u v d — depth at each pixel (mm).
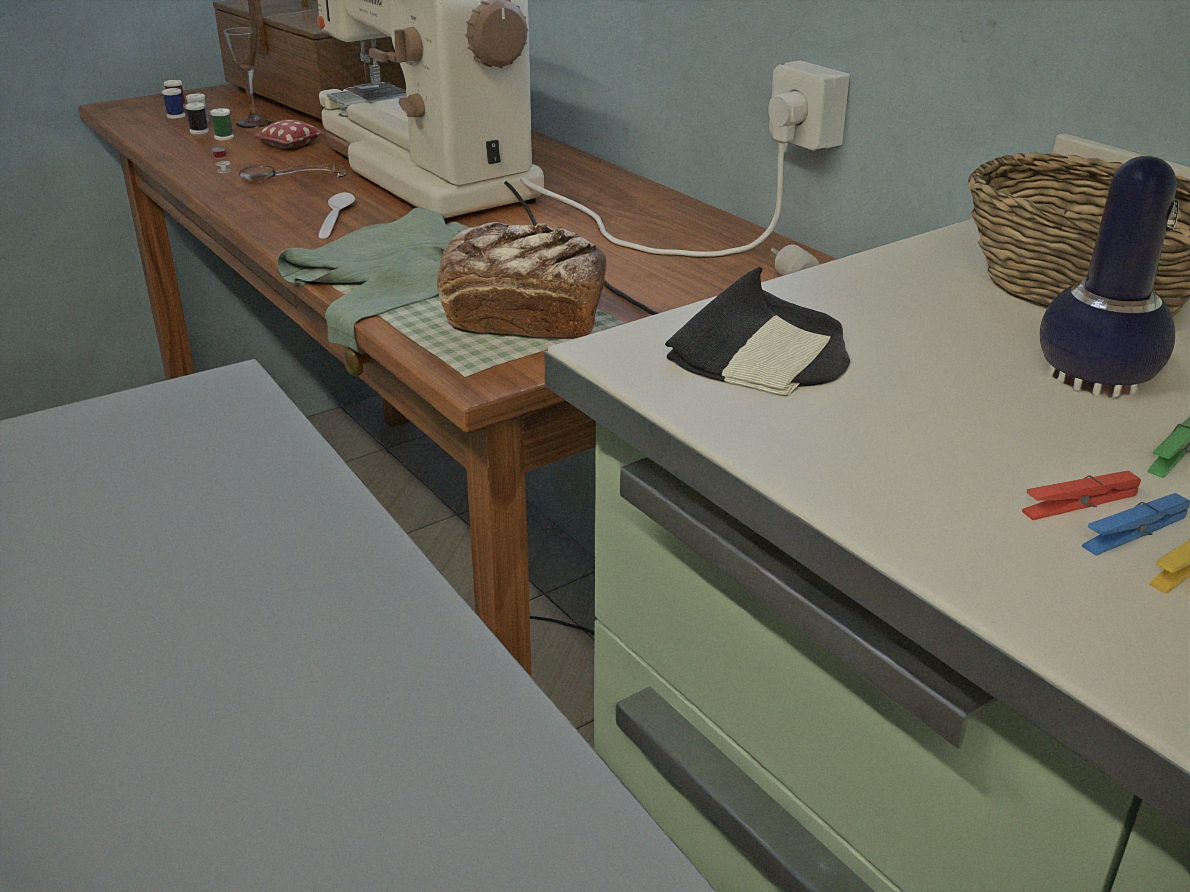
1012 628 578
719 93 1499
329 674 619
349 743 576
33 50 1969
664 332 869
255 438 830
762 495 688
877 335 866
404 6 1422
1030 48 1123
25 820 534
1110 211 745
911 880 740
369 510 753
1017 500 676
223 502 760
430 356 1168
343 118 1679
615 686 995
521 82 1462
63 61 2003
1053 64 1108
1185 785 504
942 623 597
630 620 939
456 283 1169
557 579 2085
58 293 2160
